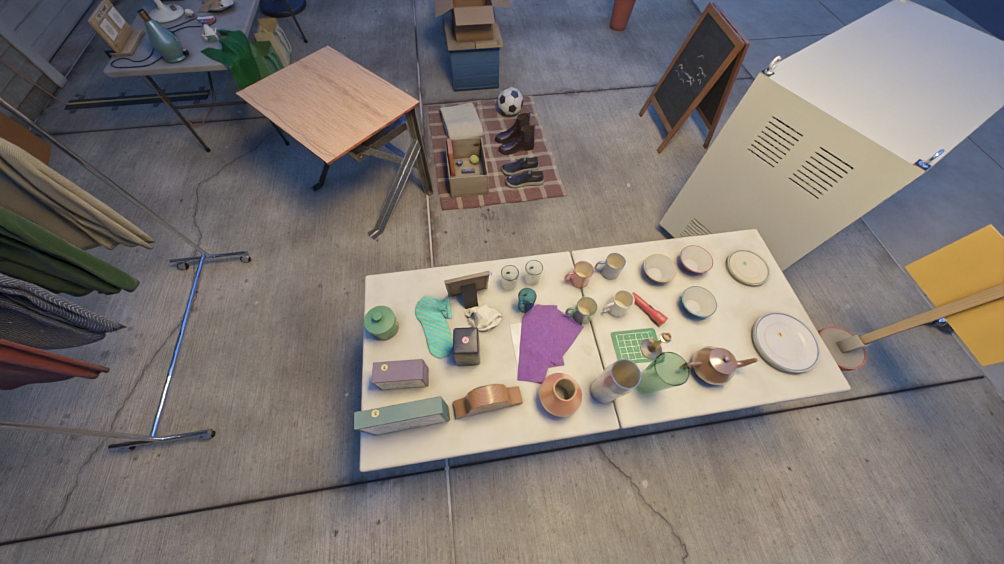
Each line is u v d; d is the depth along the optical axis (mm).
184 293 2253
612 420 1246
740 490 1800
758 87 1554
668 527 1722
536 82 3330
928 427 1959
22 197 1305
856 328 2227
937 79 1523
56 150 2810
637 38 3708
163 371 2023
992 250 1269
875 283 2381
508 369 1323
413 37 3640
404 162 2299
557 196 2674
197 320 2170
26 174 1196
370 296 1452
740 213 1921
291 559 1637
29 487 1749
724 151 1822
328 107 1949
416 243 2462
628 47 3628
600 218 2594
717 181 1938
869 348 2167
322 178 2647
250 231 2483
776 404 2001
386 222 2462
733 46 2256
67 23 3527
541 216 2593
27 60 2958
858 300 2319
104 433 1510
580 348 1366
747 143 1710
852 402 2014
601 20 3860
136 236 1536
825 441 1916
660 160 2883
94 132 2911
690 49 2583
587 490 1788
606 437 1905
